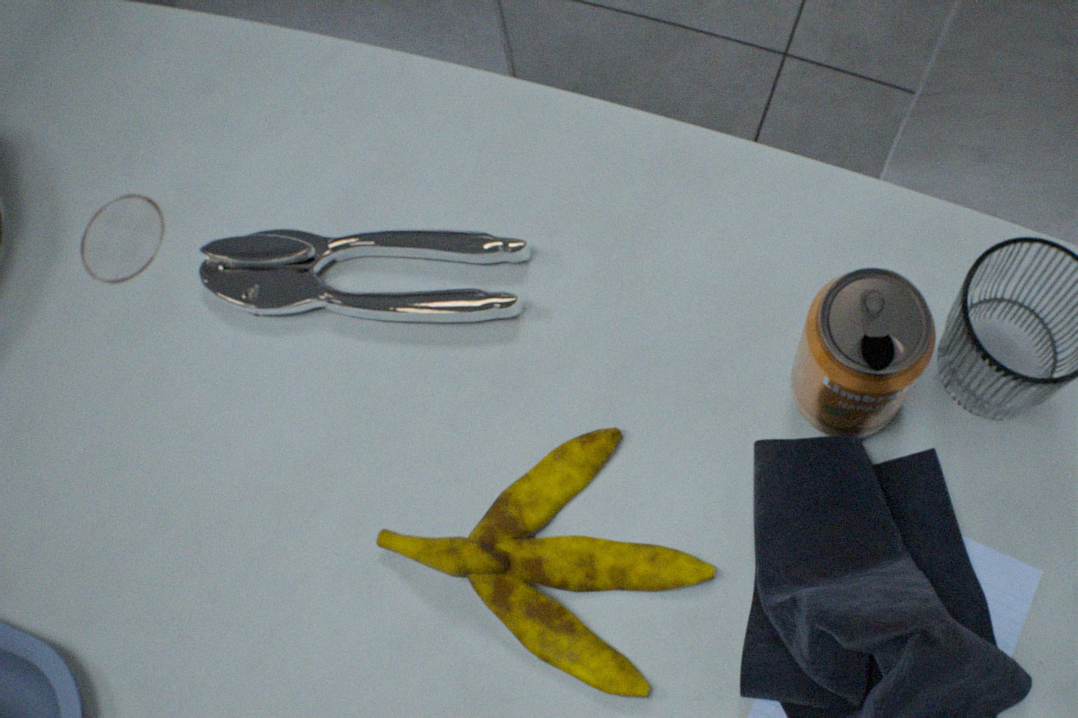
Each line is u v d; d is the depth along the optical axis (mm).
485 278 667
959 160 983
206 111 697
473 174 682
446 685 616
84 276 673
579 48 1533
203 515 638
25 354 662
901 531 627
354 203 679
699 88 1517
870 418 590
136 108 700
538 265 669
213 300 667
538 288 665
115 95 703
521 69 1527
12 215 684
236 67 704
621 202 677
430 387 653
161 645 621
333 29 1023
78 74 708
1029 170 984
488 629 622
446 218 676
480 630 622
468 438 646
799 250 669
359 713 613
